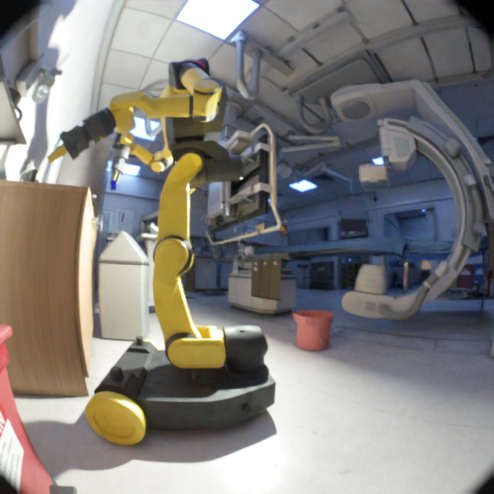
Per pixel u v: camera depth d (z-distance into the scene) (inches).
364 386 31.87
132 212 182.63
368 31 39.49
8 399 5.34
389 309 57.45
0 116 6.87
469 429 10.02
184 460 15.87
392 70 55.53
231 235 255.01
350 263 299.90
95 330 57.46
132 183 182.38
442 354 35.75
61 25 10.35
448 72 39.48
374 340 57.38
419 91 46.88
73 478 7.26
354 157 144.84
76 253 25.52
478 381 18.62
